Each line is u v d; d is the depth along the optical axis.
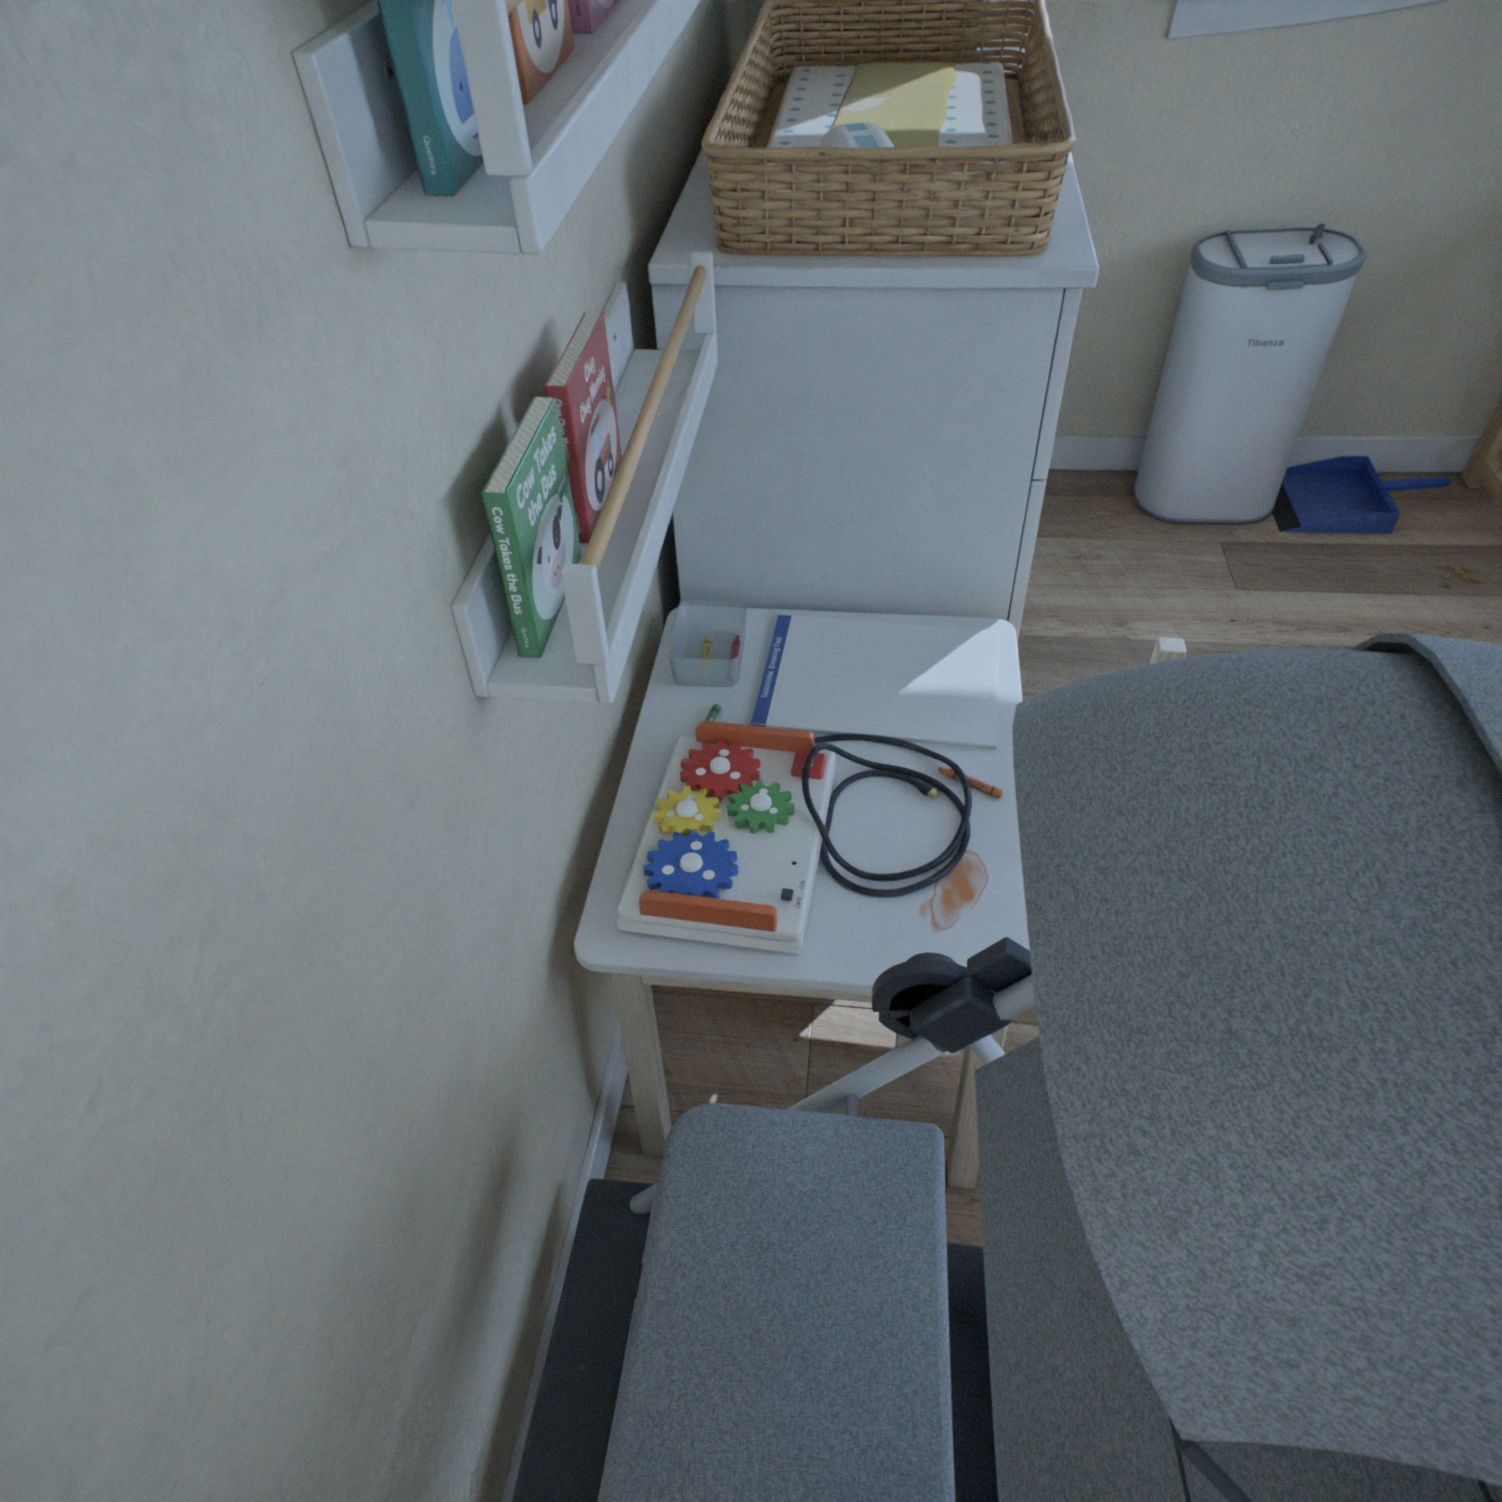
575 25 0.963
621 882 1.203
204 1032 0.561
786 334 1.340
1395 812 0.458
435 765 0.823
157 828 0.513
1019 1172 0.806
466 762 0.885
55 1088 0.467
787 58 1.791
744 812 1.204
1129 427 2.629
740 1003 1.616
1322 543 2.439
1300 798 0.471
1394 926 0.420
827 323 1.326
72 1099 0.477
